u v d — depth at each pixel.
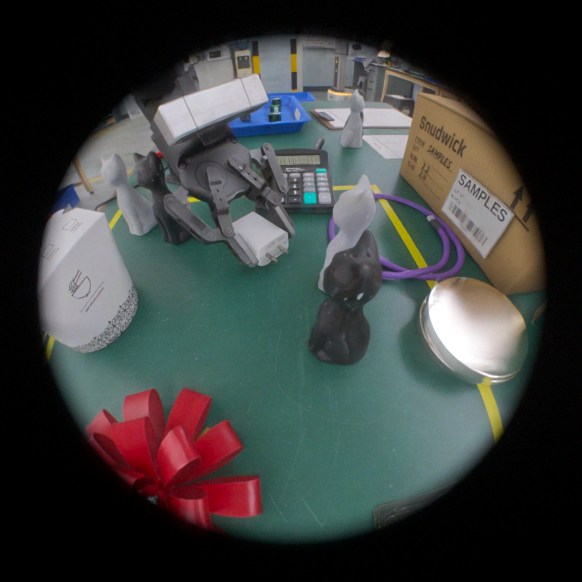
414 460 0.142
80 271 0.156
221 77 3.829
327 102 0.773
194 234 0.223
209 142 0.187
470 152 0.225
